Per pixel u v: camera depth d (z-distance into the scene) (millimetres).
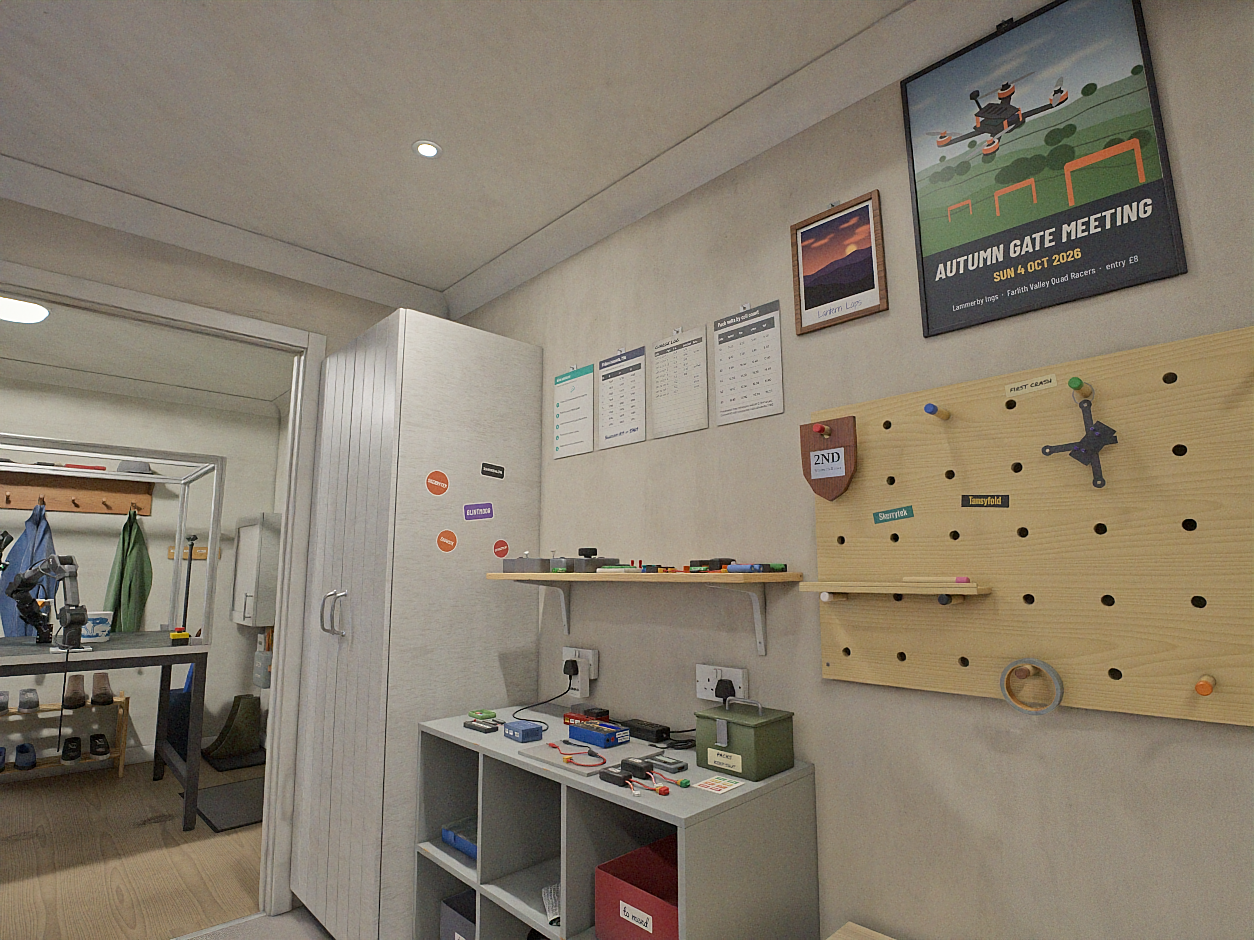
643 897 1240
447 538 2012
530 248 2404
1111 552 1057
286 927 2088
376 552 1929
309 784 2143
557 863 1671
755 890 1245
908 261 1402
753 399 1661
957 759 1229
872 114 1499
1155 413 1032
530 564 1952
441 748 1870
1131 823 1027
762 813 1287
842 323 1503
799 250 1602
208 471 3374
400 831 1805
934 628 1249
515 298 2540
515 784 1652
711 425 1757
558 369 2286
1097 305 1138
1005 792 1164
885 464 1355
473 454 2112
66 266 1966
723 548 1686
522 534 2212
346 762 1941
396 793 1810
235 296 2305
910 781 1287
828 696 1434
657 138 1811
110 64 1499
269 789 2245
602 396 2093
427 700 1907
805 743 1461
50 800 3195
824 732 1431
